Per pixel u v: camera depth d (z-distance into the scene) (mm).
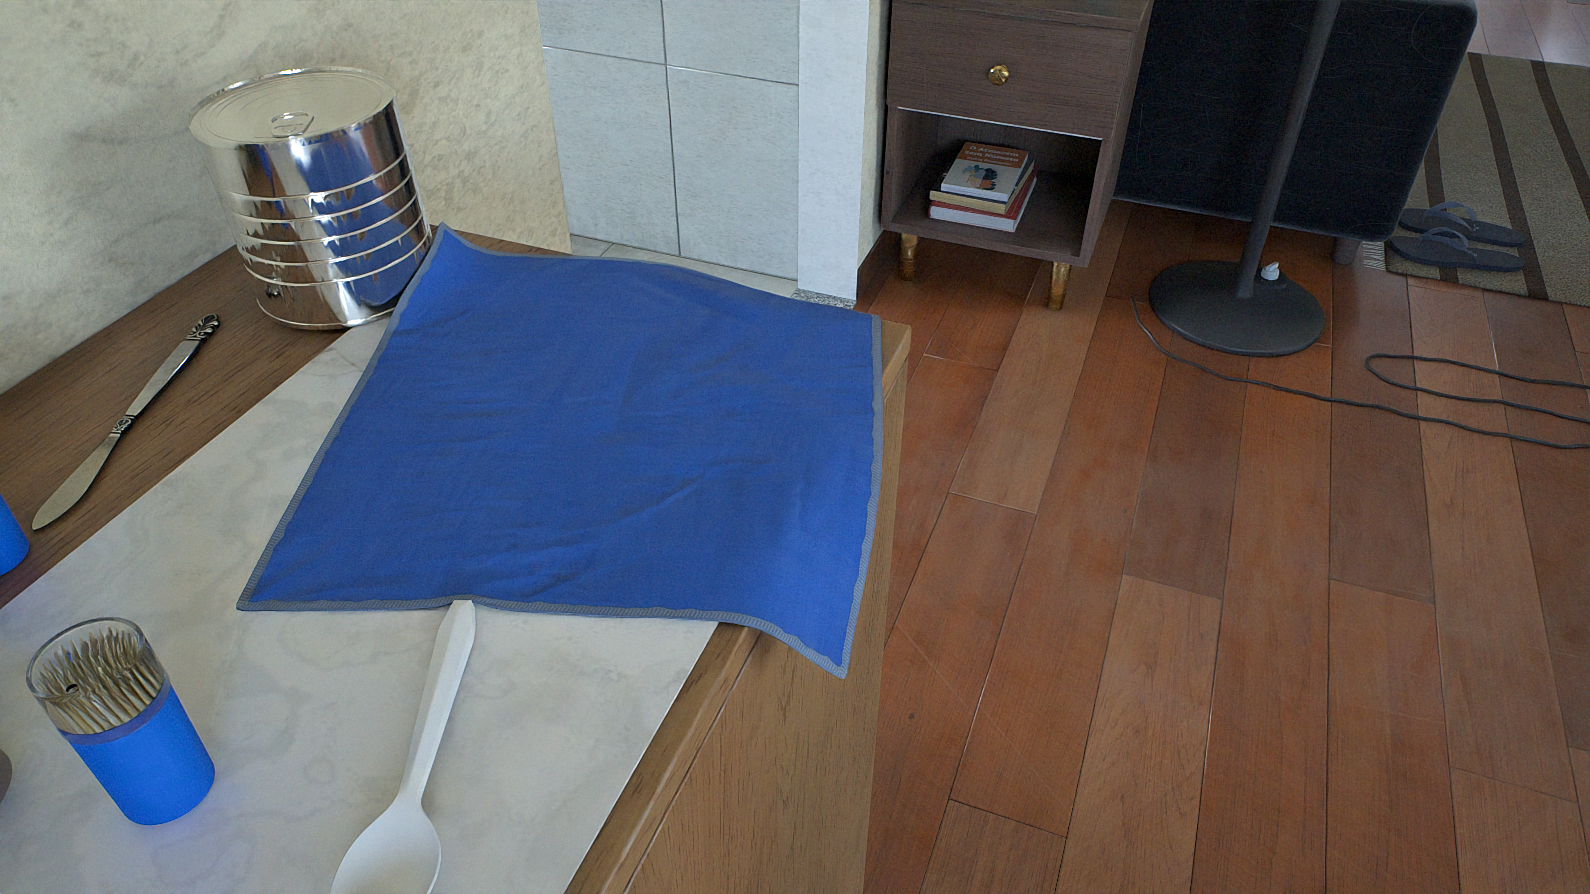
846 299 2153
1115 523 1671
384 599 450
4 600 454
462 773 389
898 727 1385
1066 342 2045
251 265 591
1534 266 2257
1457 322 2103
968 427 1850
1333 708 1410
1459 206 2368
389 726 404
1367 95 2015
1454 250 2277
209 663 426
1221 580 1581
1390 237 2347
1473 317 2117
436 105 833
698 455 521
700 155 2114
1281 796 1311
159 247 633
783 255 2185
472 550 472
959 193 2097
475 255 658
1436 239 2258
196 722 405
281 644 434
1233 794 1313
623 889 375
